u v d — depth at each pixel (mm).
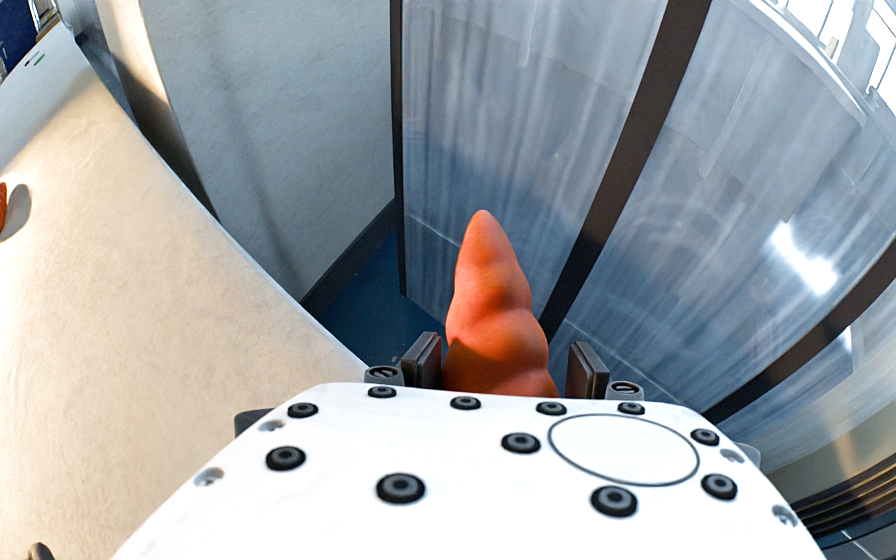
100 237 254
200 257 253
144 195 283
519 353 140
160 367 206
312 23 589
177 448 182
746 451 72
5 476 113
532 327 150
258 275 249
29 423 150
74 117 375
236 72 505
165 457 178
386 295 1179
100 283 230
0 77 1744
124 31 381
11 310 194
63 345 195
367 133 929
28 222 257
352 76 769
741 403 501
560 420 64
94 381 190
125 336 212
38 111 423
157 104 468
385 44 802
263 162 667
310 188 838
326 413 65
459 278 170
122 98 1810
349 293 1172
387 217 1220
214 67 460
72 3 2566
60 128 364
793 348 372
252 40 497
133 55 416
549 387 140
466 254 171
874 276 221
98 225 261
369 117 902
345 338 1097
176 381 204
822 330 319
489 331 145
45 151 333
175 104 427
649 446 52
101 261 241
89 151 322
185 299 234
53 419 162
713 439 52
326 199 913
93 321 213
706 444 51
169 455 179
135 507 156
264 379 214
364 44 743
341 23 651
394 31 492
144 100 528
